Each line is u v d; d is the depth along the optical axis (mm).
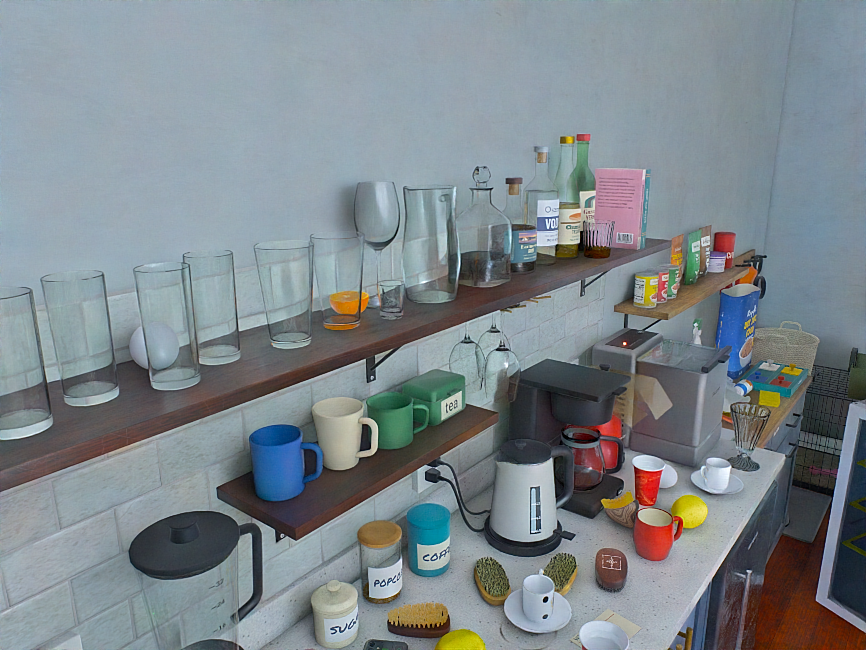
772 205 3754
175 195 972
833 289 3659
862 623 2486
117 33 871
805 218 3666
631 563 1462
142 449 988
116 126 890
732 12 2735
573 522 1618
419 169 1382
